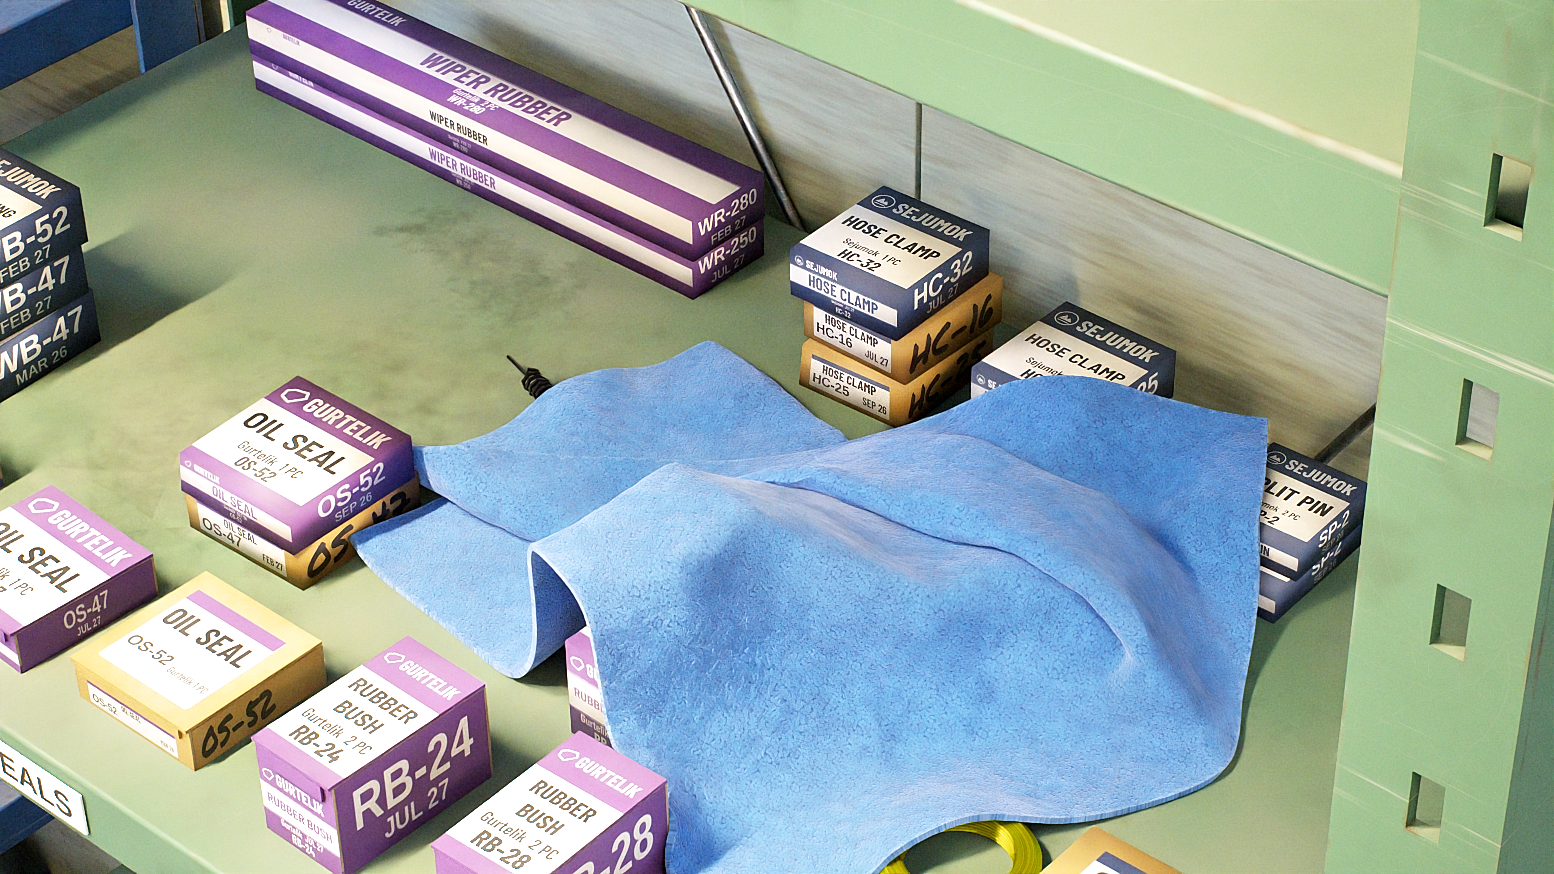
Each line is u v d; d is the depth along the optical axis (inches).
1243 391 51.68
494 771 45.12
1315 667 46.58
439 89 56.40
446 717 43.75
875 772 44.71
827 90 54.86
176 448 51.13
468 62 57.11
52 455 51.03
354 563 48.79
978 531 45.27
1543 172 23.82
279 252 55.48
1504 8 23.39
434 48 57.51
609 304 54.09
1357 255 25.72
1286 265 49.87
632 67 57.92
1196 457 48.49
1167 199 26.78
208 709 45.09
